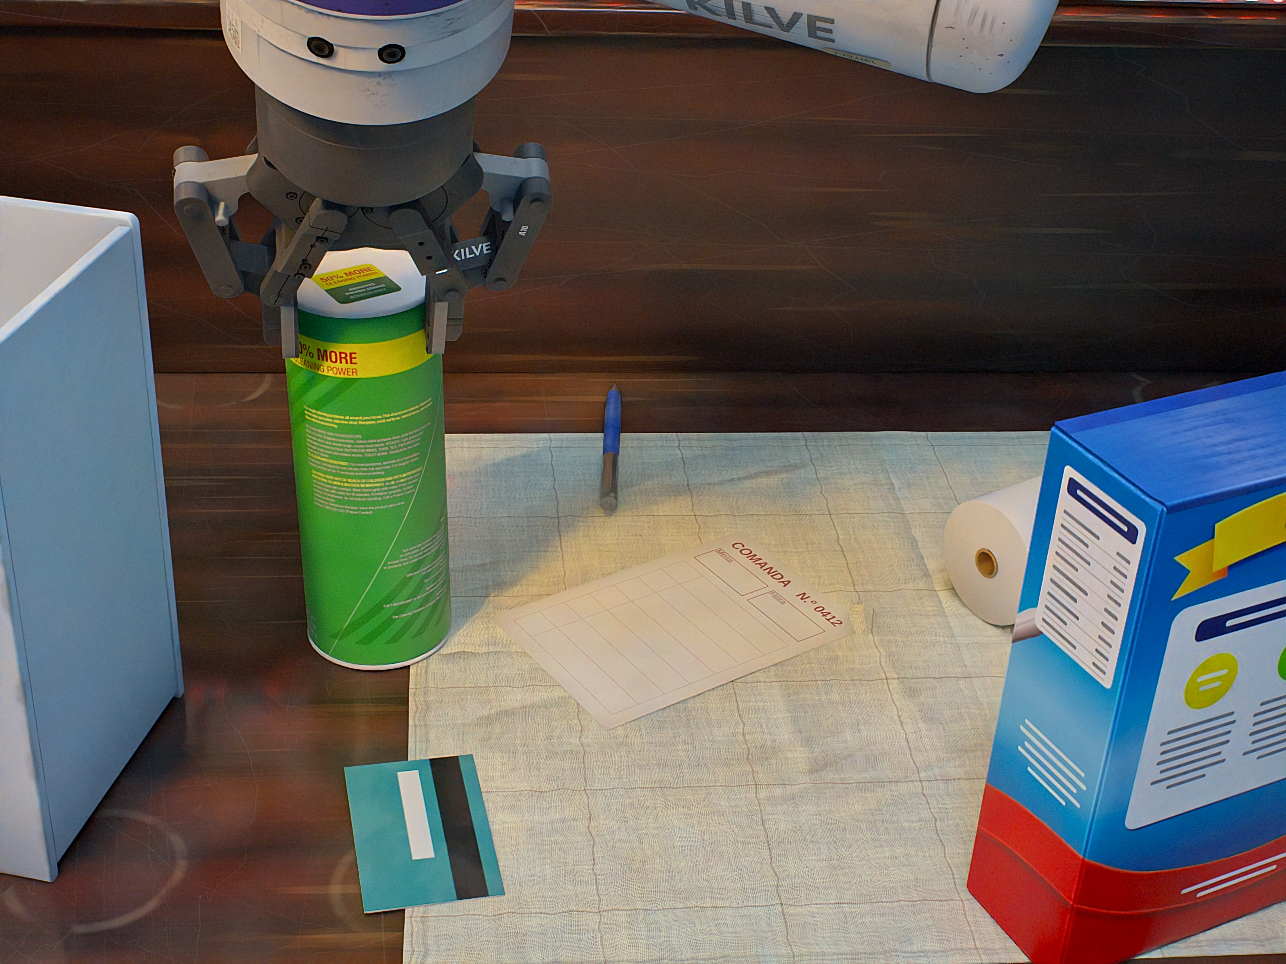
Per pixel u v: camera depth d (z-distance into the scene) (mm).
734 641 869
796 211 1055
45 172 1001
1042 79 1029
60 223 706
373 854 734
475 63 586
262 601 881
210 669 834
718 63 1006
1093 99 1038
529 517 955
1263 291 1112
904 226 1067
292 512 949
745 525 959
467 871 728
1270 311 1119
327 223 666
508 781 778
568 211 1042
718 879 734
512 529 944
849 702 835
